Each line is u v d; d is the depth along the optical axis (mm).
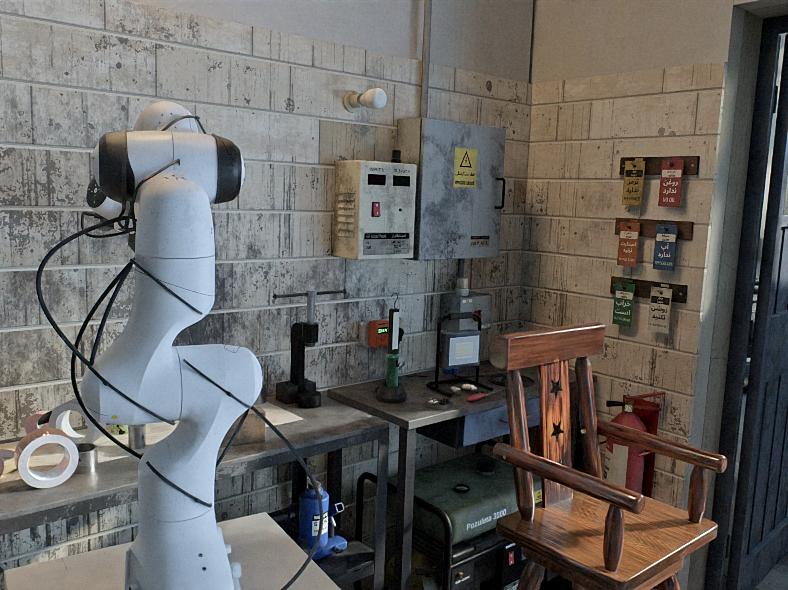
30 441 1373
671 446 1872
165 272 969
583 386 2013
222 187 1064
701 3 2255
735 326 2456
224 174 1057
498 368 1789
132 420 994
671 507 1930
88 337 1774
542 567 1845
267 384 2137
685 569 2480
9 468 1461
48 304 1702
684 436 2371
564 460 1954
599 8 2533
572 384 2493
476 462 2455
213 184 1058
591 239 2596
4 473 1455
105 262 1777
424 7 2330
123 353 980
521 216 2812
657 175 2385
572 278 2670
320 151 2153
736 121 2296
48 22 1624
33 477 1380
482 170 2441
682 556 1715
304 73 2082
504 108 2666
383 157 2316
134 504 1910
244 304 2050
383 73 2272
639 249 2453
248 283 2050
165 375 993
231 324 2031
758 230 2386
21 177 1629
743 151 2357
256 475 2153
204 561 1020
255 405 1982
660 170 2361
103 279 1779
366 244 2150
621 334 2527
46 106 1644
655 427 2445
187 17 1833
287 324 2156
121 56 1738
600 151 2545
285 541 1266
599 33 2540
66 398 1758
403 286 2447
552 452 1918
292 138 2083
